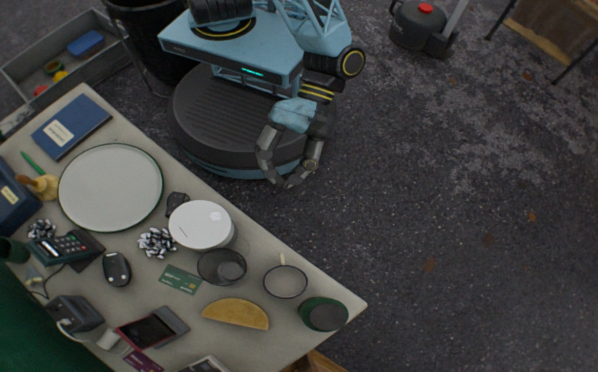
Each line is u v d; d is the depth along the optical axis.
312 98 0.759
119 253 0.906
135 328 0.761
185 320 0.883
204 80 1.611
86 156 1.011
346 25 0.693
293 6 1.009
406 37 1.962
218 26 1.030
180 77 1.792
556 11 1.434
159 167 0.996
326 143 1.850
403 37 1.975
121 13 1.251
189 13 0.997
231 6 0.899
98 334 0.856
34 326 0.960
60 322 0.710
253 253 0.947
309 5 0.616
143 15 1.264
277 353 0.862
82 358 0.996
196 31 1.021
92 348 0.841
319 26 0.655
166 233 0.947
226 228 0.824
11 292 1.035
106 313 0.878
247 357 0.856
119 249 0.938
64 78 1.724
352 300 0.913
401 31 1.943
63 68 1.955
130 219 0.957
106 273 0.879
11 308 0.943
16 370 0.664
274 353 0.862
